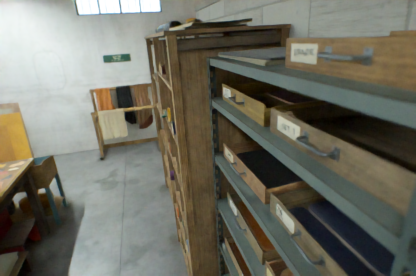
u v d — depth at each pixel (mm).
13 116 4433
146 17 4487
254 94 1164
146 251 2516
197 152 1402
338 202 459
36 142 4705
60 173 4159
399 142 621
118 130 4505
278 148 643
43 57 4289
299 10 1170
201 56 1235
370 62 417
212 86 1299
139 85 4652
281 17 1317
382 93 356
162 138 2969
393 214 395
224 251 1441
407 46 357
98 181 3844
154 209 3129
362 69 436
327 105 772
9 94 4341
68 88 4543
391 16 765
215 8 2284
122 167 4223
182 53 1207
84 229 2869
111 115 4386
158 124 3218
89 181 3860
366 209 410
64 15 4170
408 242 336
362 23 863
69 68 4443
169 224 2860
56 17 4151
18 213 2957
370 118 789
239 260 1350
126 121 5001
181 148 1322
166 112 1842
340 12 946
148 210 3118
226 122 1386
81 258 2484
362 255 652
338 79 471
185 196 1426
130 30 4490
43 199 2972
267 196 884
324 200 888
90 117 4803
